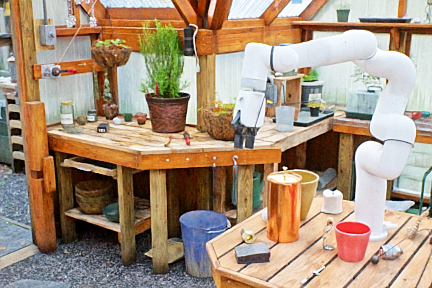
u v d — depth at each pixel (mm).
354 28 3940
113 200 3755
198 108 3388
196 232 3068
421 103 3886
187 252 3158
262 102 1600
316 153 4478
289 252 1684
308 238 1784
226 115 3056
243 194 3180
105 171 3197
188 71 3457
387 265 1599
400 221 1921
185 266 3315
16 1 3141
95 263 3349
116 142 3130
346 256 1616
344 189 3832
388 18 3650
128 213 3249
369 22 3742
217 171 3435
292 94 4009
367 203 1750
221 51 3374
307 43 1664
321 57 1631
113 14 3722
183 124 3378
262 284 1498
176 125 3334
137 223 3390
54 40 3297
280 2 3675
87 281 3139
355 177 4325
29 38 3236
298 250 1697
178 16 3407
